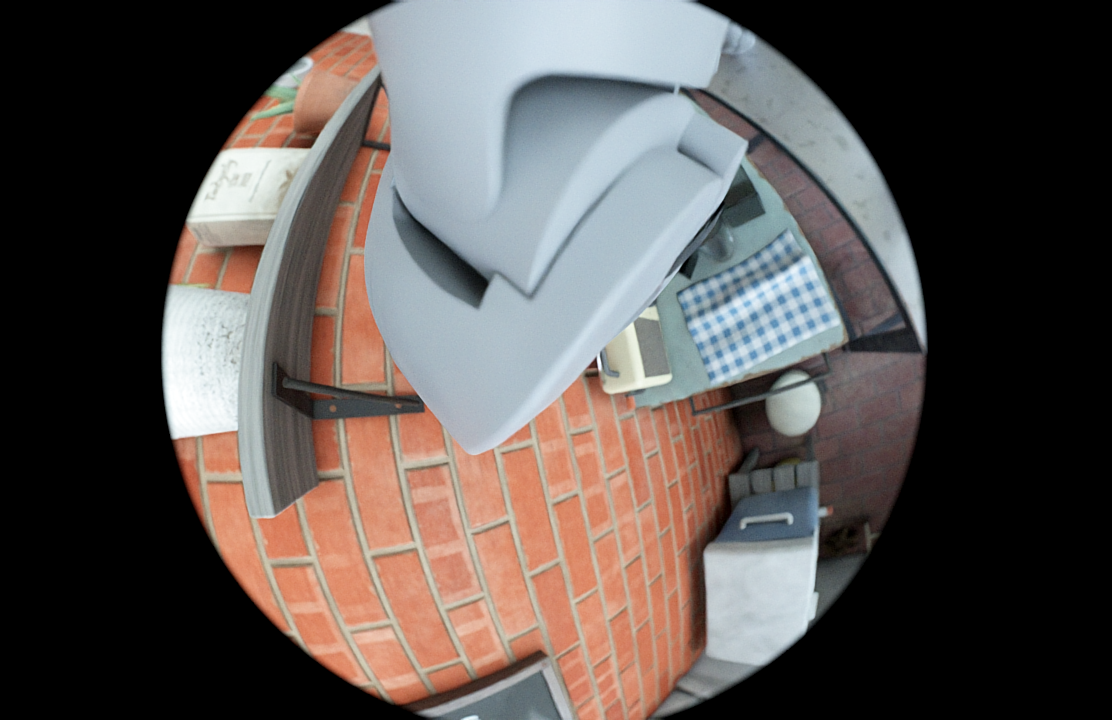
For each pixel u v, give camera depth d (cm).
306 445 19.8
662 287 9.0
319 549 18.8
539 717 18.1
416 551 25.8
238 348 10.9
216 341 9.4
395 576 22.8
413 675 16.1
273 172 17.4
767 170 82.8
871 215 17.3
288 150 18.3
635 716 25.4
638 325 45.6
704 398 86.5
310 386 15.7
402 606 21.3
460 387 6.5
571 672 27.1
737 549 43.3
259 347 10.9
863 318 57.8
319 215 21.8
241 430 8.8
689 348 48.1
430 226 6.1
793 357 32.1
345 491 23.8
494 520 33.4
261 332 11.1
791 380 65.3
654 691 31.9
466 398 6.5
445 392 7.2
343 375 28.1
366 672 13.2
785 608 27.4
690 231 5.2
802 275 29.6
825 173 22.0
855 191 18.5
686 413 74.4
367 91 22.1
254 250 22.4
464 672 19.8
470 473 34.0
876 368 53.0
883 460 45.3
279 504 9.7
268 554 14.2
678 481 62.5
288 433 14.7
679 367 49.9
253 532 14.2
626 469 52.2
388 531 24.9
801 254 28.8
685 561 54.6
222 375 9.8
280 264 12.8
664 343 50.3
